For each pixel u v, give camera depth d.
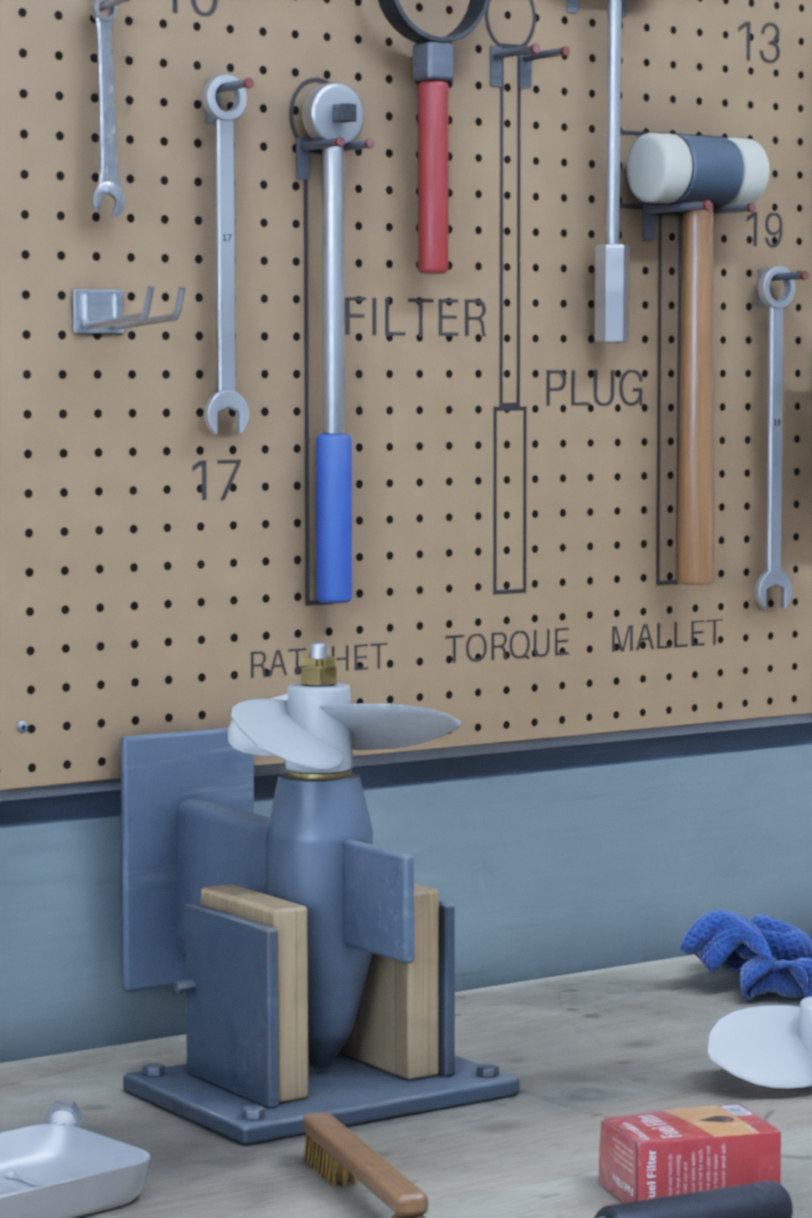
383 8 1.863
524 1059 1.785
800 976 1.925
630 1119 1.501
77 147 1.758
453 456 1.941
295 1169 1.539
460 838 1.996
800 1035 1.721
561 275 1.984
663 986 1.998
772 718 2.160
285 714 1.673
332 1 1.859
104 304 1.774
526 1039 1.840
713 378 2.020
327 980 1.666
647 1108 1.667
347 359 1.885
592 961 2.073
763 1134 1.473
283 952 1.625
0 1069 1.762
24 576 1.758
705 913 1.966
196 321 1.816
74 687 1.784
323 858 1.656
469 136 1.930
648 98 2.018
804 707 2.147
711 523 2.022
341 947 1.664
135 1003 1.852
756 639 2.114
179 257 1.806
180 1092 1.660
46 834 1.805
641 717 2.055
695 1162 1.463
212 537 1.835
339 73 1.866
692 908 2.126
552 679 2.005
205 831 1.783
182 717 1.831
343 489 1.852
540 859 2.039
